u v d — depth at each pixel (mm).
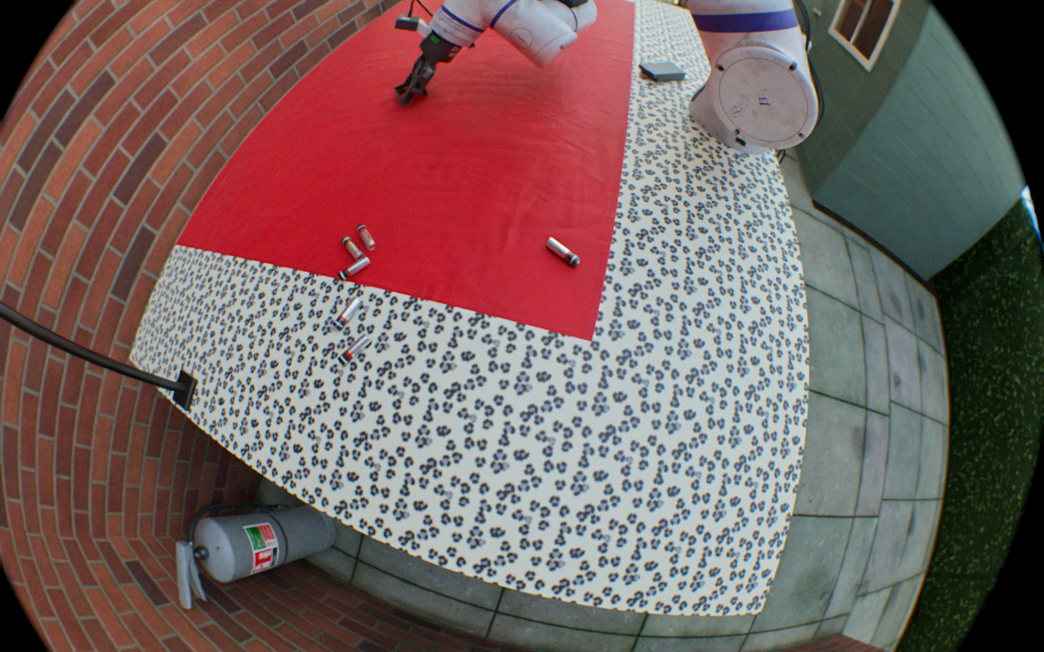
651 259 425
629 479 345
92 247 374
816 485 1038
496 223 458
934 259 1028
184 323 465
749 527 308
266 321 444
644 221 445
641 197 459
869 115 751
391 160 521
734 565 295
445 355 405
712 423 354
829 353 1219
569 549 327
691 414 360
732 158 483
